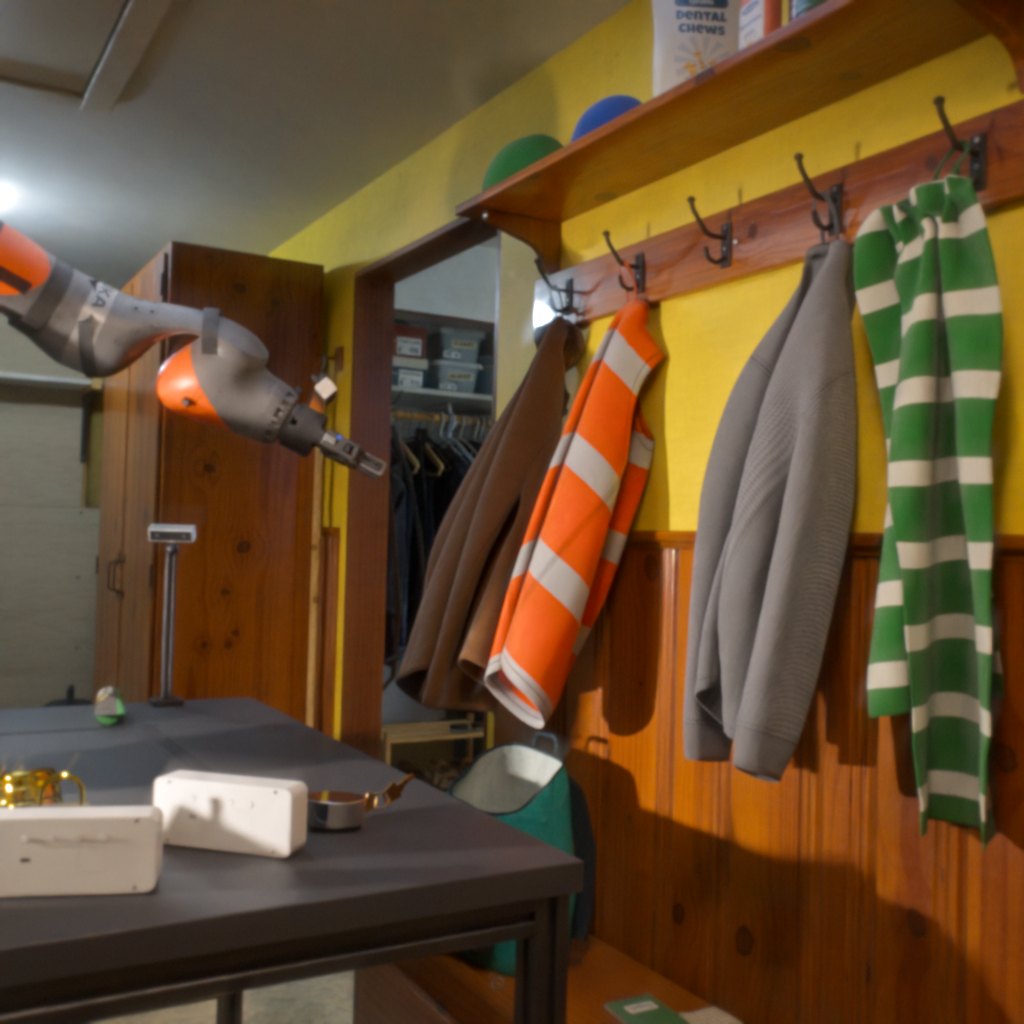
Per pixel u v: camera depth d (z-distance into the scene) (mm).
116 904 1017
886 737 1377
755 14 1491
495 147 2372
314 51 2184
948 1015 1287
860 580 1424
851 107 1488
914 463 1224
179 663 2968
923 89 1384
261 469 3091
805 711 1296
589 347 2023
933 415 1229
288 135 2649
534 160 1938
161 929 970
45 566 4408
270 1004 2614
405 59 2209
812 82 1446
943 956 1293
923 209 1251
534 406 1947
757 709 1266
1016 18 1200
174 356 1626
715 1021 1535
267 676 3093
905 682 1227
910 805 1341
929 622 1245
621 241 1947
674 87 1509
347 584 3030
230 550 3043
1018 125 1244
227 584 3038
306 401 3161
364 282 3065
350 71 2273
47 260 1515
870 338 1323
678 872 1720
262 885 1083
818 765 1478
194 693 2988
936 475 1252
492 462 1983
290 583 3131
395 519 3673
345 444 1630
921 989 1317
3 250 1464
